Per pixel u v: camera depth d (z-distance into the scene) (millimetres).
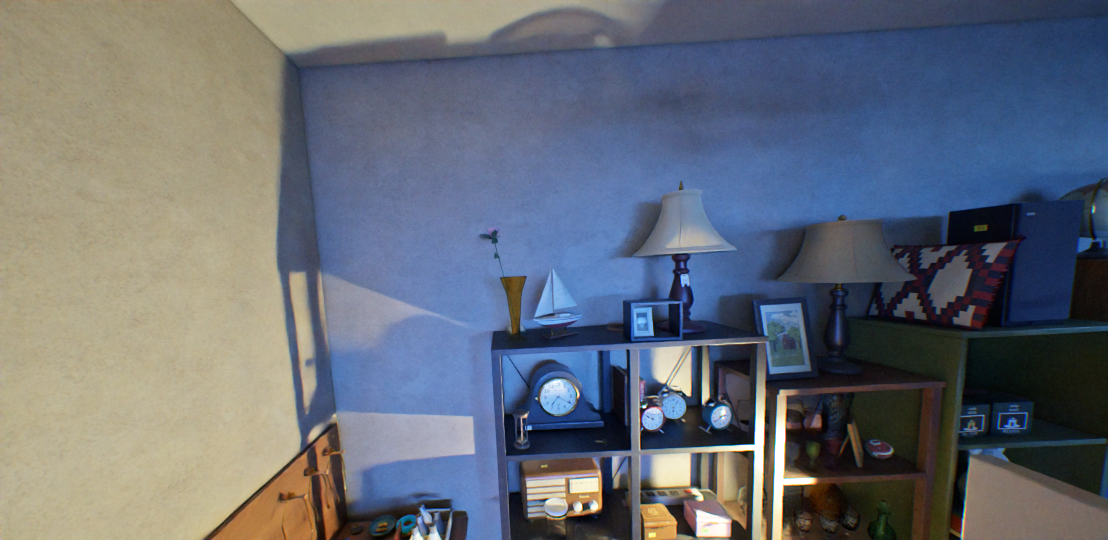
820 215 1362
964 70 1299
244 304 982
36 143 555
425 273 1401
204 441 831
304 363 1257
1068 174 1336
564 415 1261
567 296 1249
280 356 1126
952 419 1087
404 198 1369
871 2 1138
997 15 1238
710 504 1248
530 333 1318
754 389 1099
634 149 1341
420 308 1416
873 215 1360
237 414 936
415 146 1347
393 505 1512
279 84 1197
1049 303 1074
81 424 594
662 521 1184
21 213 534
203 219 861
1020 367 1264
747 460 1248
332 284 1409
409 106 1332
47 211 564
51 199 570
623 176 1352
